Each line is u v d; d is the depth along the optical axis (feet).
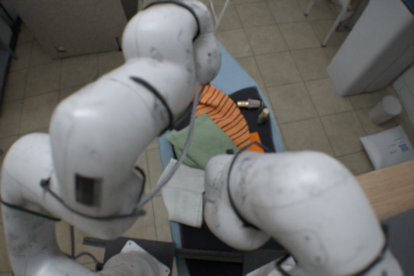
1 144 5.296
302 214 0.491
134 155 0.624
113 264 1.581
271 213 0.542
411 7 3.324
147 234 4.624
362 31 4.601
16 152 0.746
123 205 0.715
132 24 0.763
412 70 5.075
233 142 2.204
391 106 5.409
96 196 0.601
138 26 0.750
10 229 0.835
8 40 6.262
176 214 1.955
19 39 6.628
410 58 4.652
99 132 0.530
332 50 6.515
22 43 6.557
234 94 2.507
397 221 1.893
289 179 0.522
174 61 0.807
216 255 1.868
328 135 5.493
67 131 0.520
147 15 0.762
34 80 6.017
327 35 6.740
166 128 0.886
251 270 1.799
